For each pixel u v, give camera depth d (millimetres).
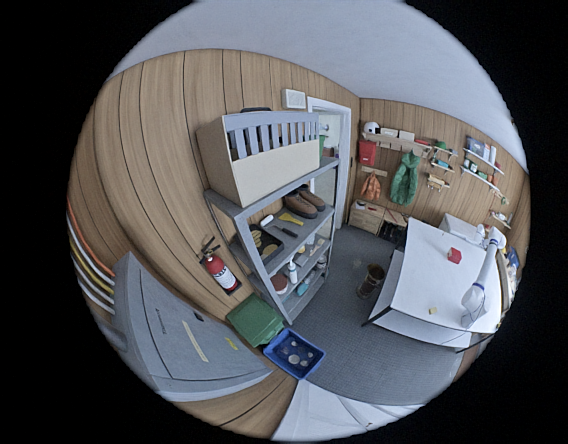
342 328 1219
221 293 820
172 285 503
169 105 295
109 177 169
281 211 1071
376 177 2251
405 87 757
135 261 184
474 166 842
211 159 429
